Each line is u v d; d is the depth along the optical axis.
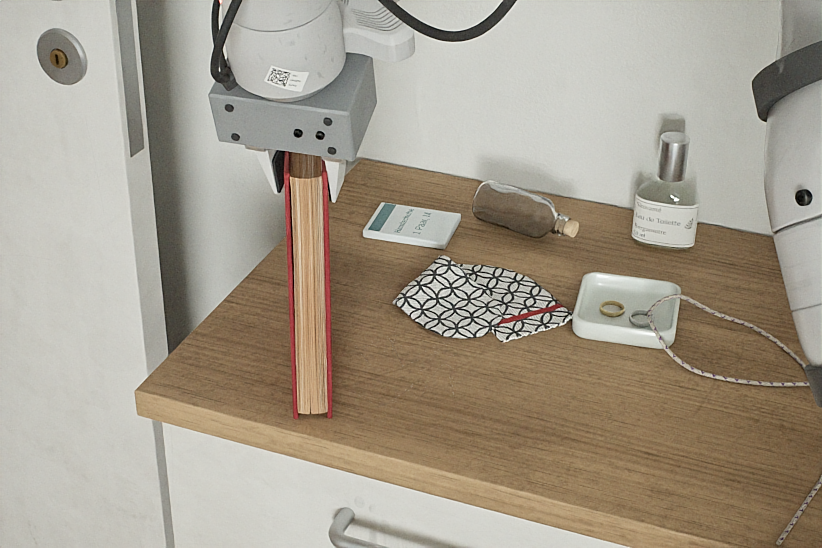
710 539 0.922
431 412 1.042
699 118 1.261
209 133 1.481
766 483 0.973
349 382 1.074
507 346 1.120
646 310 1.163
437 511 1.023
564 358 1.106
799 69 0.499
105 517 1.479
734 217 1.296
